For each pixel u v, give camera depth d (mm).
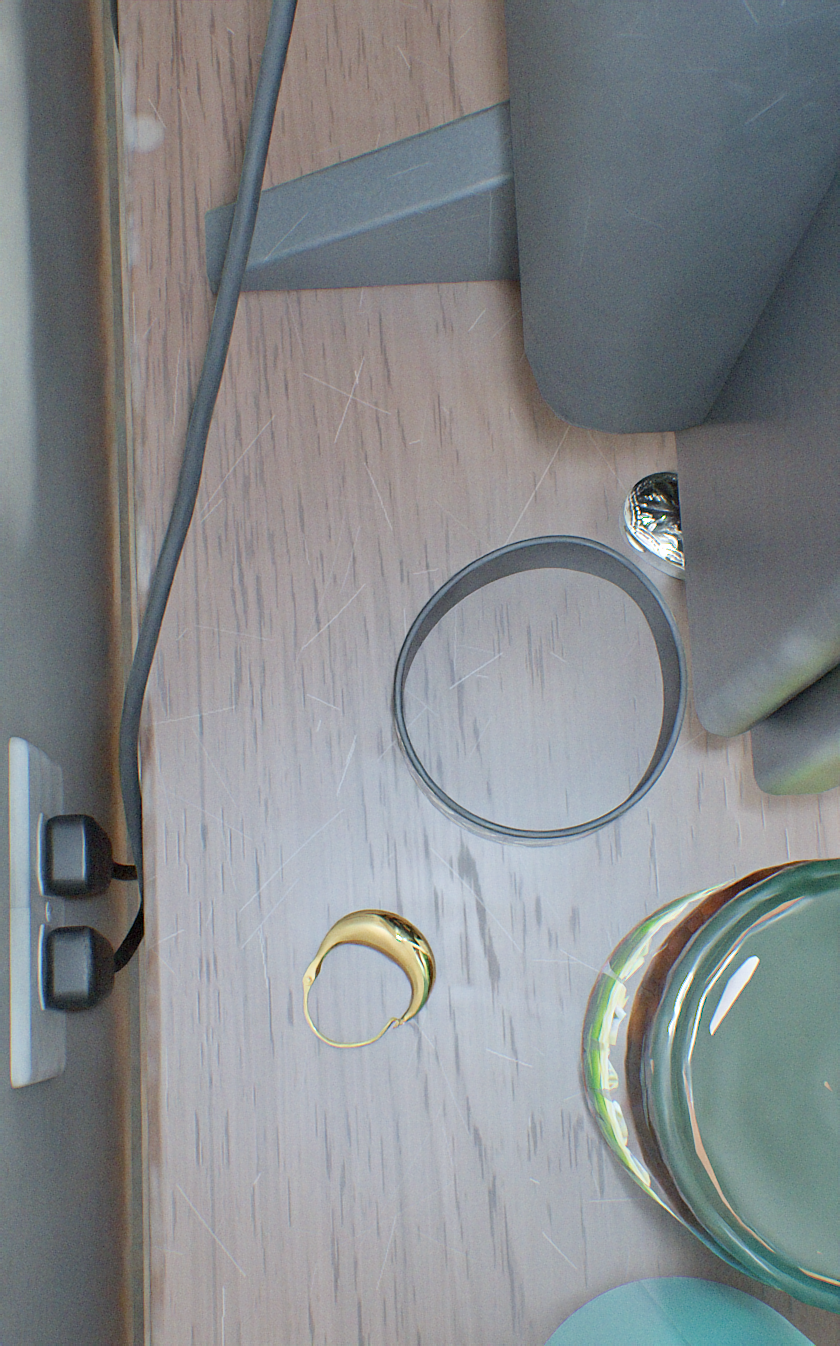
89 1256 722
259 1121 401
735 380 287
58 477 728
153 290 433
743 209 226
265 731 416
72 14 833
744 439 282
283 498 425
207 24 445
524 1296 396
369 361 431
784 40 187
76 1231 697
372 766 415
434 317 433
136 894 859
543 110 266
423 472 427
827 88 197
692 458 329
